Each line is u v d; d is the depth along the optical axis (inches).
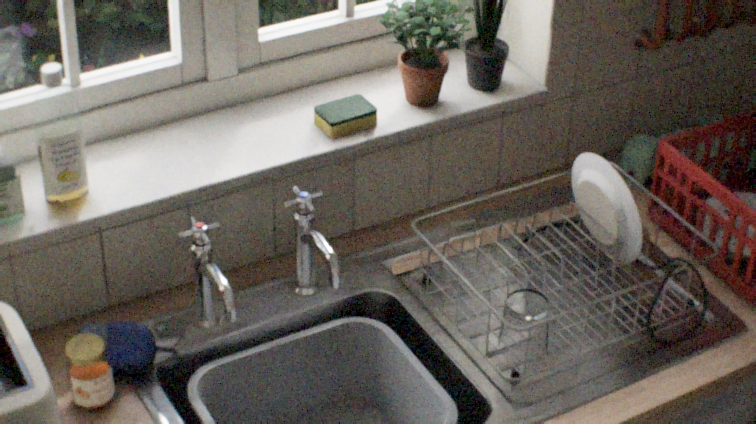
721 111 105.53
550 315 84.77
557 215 93.77
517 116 93.89
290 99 91.23
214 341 81.75
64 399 76.80
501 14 90.37
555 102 95.14
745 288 85.35
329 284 81.09
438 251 82.17
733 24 97.63
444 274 88.11
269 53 90.44
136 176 82.94
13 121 82.81
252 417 84.19
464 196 95.43
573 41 92.90
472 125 92.14
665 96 101.00
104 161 84.30
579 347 82.20
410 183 91.96
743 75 104.68
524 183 97.05
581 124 97.72
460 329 82.13
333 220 90.07
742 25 101.48
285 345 83.07
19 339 69.77
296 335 83.58
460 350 81.40
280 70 91.07
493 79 92.14
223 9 86.16
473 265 88.99
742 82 105.07
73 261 80.73
